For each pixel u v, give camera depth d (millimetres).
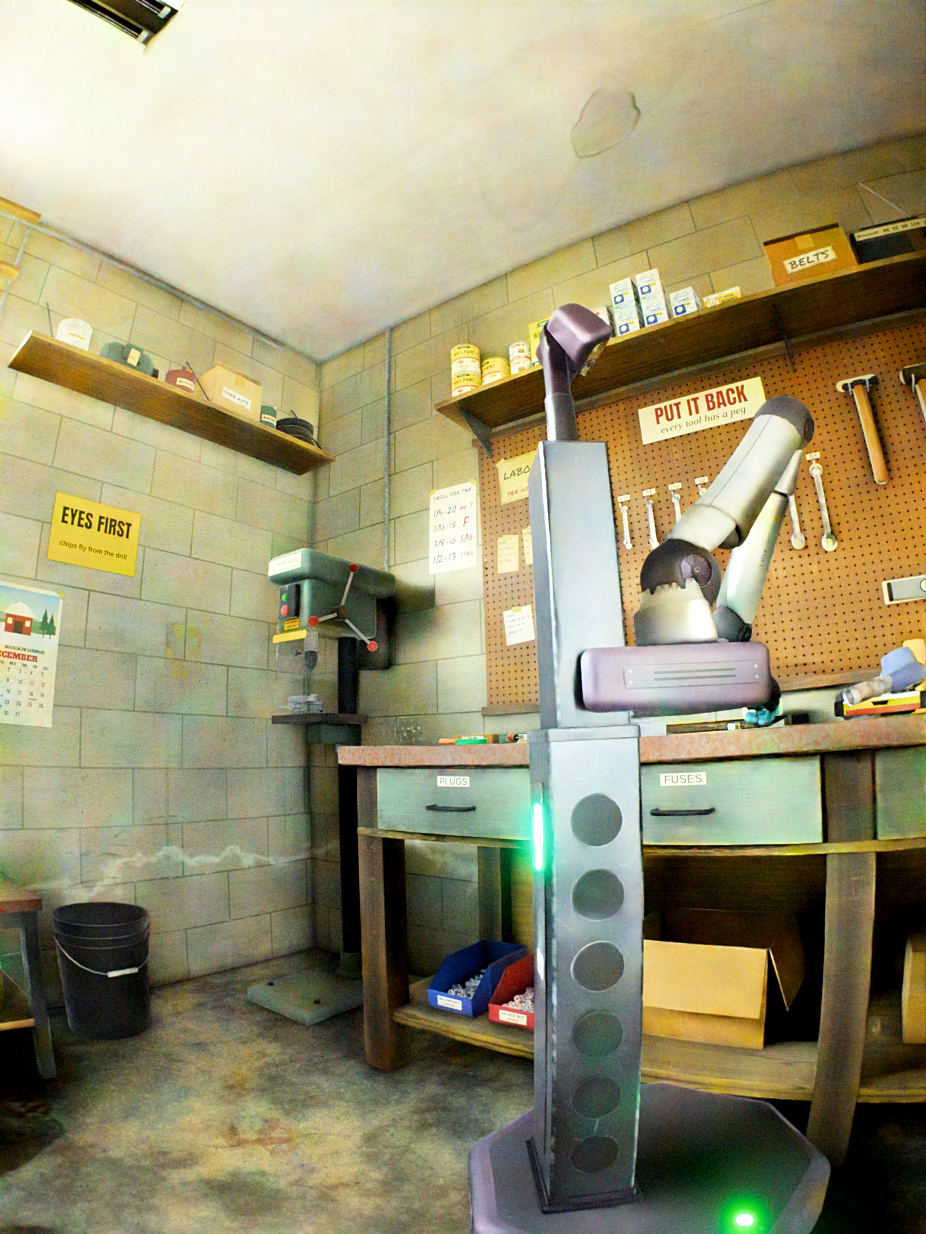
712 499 871
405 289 2589
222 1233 754
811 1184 560
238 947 2271
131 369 1984
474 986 1611
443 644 2400
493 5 1290
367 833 1615
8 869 1641
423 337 2723
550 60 1477
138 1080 1280
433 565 2485
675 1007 1202
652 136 1744
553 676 789
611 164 1886
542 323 2059
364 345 2960
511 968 1511
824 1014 915
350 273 2467
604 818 728
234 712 2465
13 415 1842
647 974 1277
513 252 2366
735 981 1152
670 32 1329
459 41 1416
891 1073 862
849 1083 849
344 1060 1519
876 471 1525
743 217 1883
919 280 1384
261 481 2737
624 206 2086
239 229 2152
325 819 2638
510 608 2229
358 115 1681
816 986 1370
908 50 1161
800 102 1495
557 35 1384
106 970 1525
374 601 2407
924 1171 691
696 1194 601
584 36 1380
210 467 2520
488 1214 615
